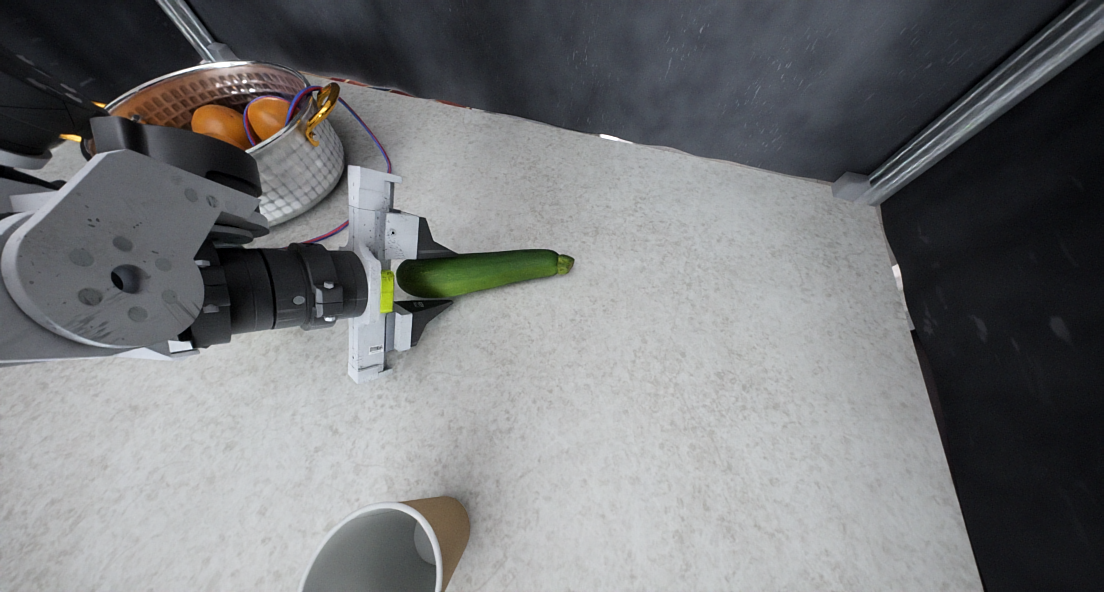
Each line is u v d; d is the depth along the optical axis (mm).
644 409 293
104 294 107
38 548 237
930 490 263
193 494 255
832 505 257
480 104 525
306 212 411
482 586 230
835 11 313
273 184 347
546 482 263
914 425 289
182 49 570
